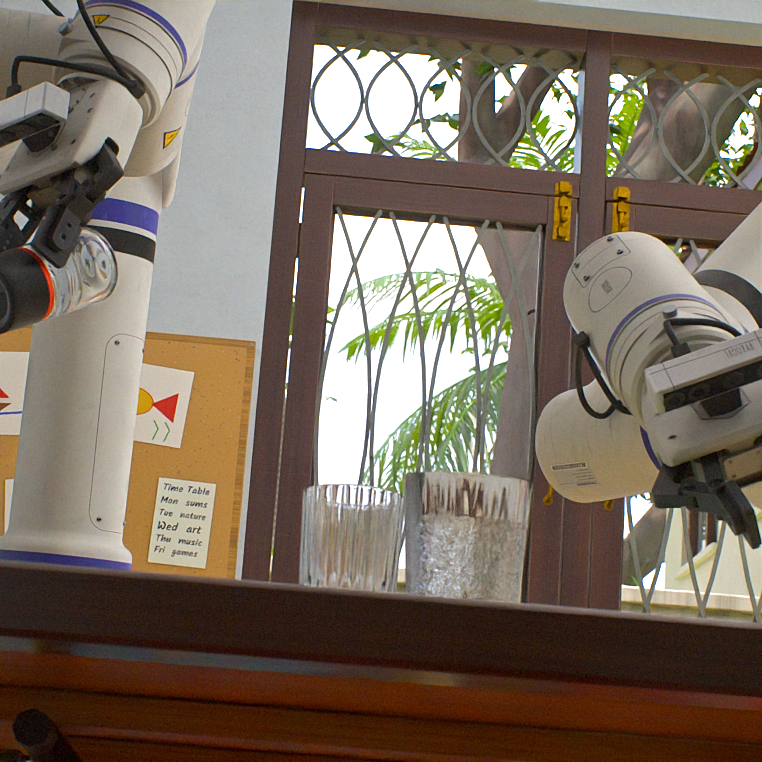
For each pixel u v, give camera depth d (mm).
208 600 1007
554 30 3930
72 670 1146
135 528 3505
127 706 1237
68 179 1561
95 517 2271
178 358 3590
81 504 2264
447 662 1008
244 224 3677
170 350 3592
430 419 3717
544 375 3747
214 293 3639
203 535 3510
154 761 1544
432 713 1227
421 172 3832
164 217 3668
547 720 1220
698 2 3863
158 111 1657
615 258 1577
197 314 3626
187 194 3683
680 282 1530
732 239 1874
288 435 3680
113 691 1234
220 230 3670
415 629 1011
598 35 3934
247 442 3573
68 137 1574
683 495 1360
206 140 3713
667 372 1374
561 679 1013
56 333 2291
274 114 3737
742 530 1320
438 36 3907
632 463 1667
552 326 3773
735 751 1259
